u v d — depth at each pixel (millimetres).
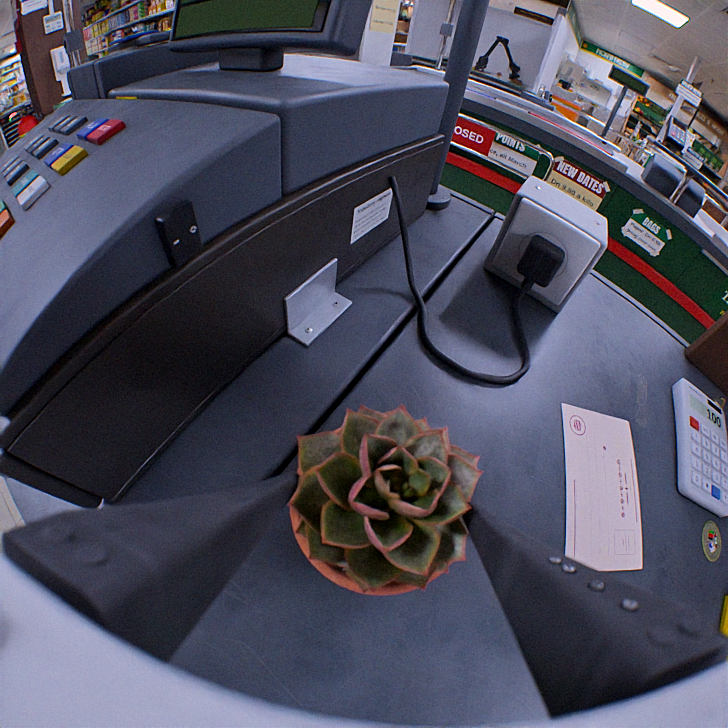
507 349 282
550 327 308
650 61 2885
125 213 101
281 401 228
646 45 2234
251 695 119
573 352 293
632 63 3680
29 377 87
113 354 121
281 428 217
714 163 3814
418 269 324
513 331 295
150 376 150
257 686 123
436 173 374
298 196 178
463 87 277
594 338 311
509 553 69
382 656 144
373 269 315
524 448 230
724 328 265
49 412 98
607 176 996
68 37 440
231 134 121
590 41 3882
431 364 261
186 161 113
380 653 145
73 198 111
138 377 142
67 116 169
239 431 211
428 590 169
